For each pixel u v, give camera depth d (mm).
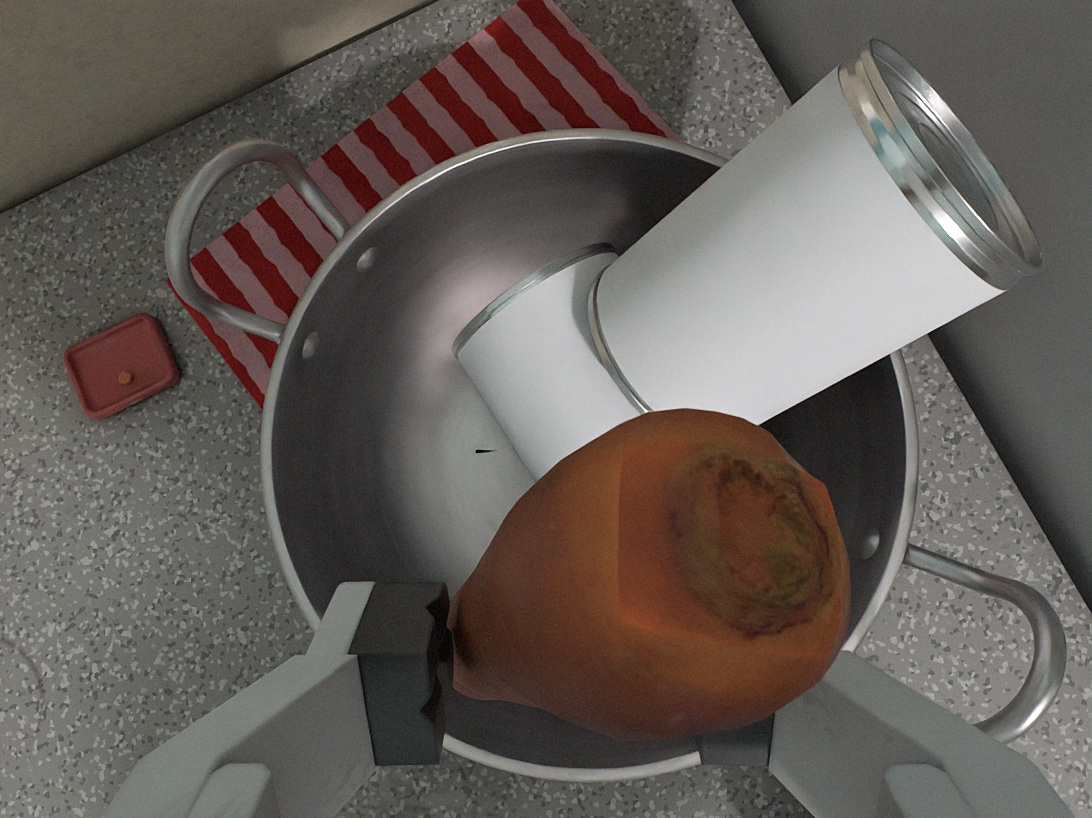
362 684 87
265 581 355
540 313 266
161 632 354
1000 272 187
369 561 318
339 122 382
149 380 367
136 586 358
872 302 196
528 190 312
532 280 266
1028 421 327
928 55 284
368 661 86
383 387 340
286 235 375
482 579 76
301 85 386
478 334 277
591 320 253
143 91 365
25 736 352
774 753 87
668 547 50
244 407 366
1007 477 340
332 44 394
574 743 273
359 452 332
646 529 51
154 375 367
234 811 64
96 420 370
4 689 355
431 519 345
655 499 52
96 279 379
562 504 57
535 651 62
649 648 50
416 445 350
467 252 333
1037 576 334
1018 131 260
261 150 246
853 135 183
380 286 316
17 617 359
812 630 51
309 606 261
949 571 246
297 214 377
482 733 268
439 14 387
